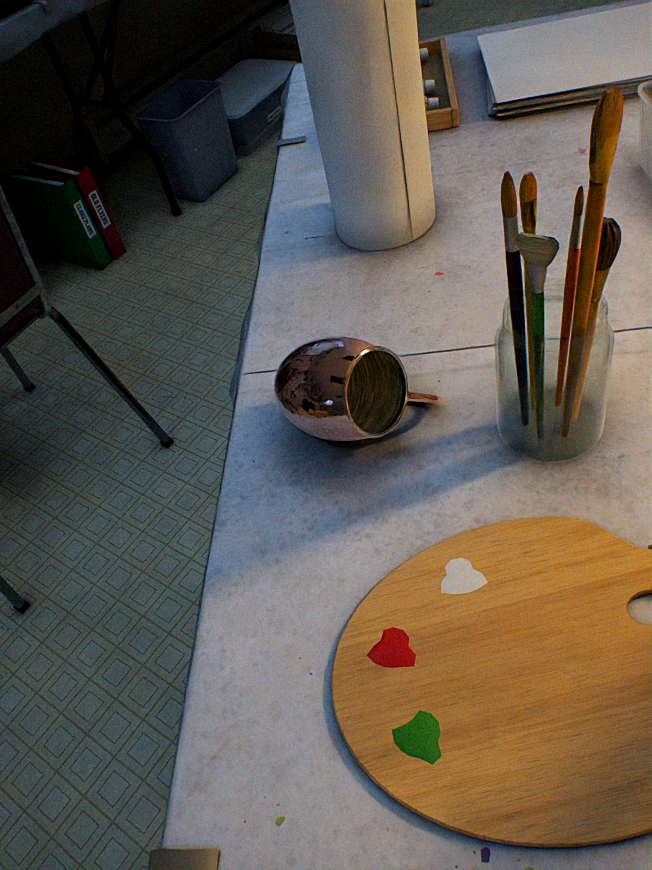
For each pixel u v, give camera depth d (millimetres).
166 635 1392
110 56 2272
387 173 769
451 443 627
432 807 436
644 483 562
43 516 1662
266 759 479
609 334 676
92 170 2594
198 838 455
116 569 1520
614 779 426
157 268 2267
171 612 1424
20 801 1234
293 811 455
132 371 1950
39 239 2398
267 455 659
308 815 452
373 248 836
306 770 470
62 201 2162
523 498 575
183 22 2922
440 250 815
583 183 846
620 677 464
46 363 2051
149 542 1551
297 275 837
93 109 2698
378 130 734
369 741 469
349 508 602
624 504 553
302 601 553
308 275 832
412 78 720
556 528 545
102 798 1210
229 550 598
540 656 483
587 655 477
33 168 2265
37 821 1206
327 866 431
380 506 597
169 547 1531
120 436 1789
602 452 589
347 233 841
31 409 1928
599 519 549
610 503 556
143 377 1924
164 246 2346
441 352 704
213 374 1876
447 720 468
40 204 2240
